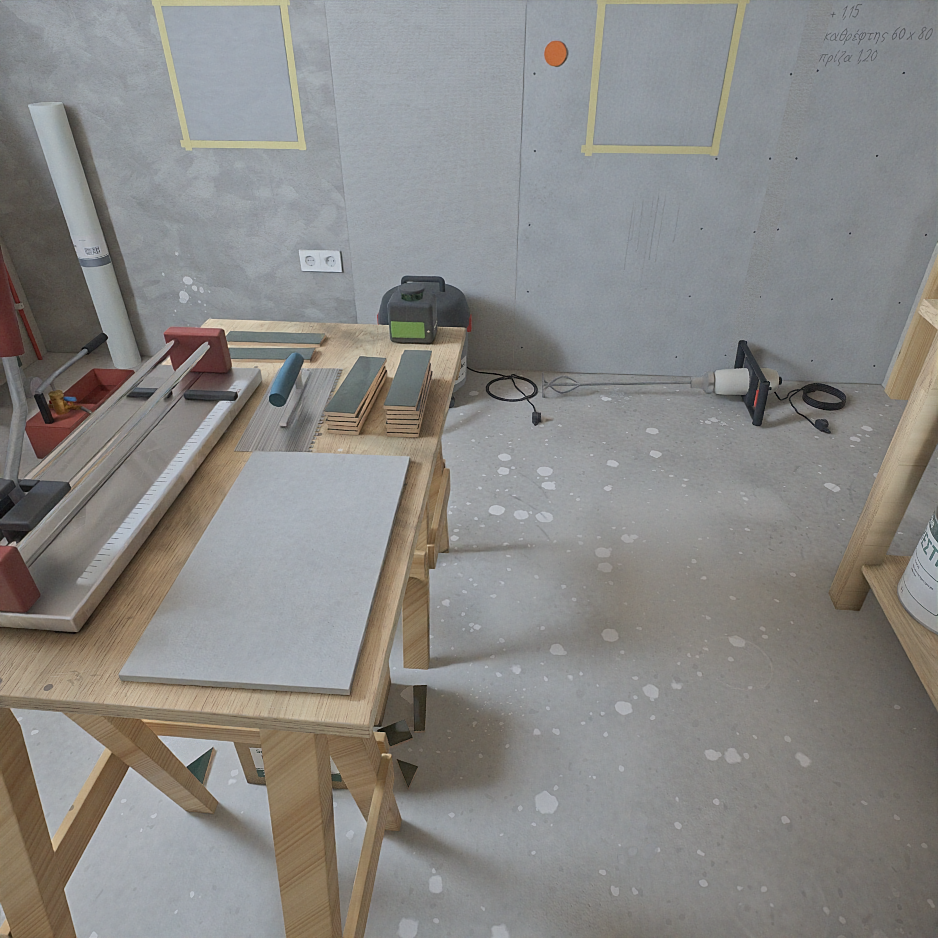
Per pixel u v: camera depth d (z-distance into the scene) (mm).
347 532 884
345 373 1272
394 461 1016
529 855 1283
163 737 1489
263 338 1382
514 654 1670
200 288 2826
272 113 2416
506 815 1345
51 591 771
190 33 2299
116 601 800
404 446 1068
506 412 2624
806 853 1283
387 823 1282
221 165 2537
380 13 2219
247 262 2743
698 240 2531
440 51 2263
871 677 1609
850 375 2777
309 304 2821
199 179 2574
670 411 2624
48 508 771
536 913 1202
